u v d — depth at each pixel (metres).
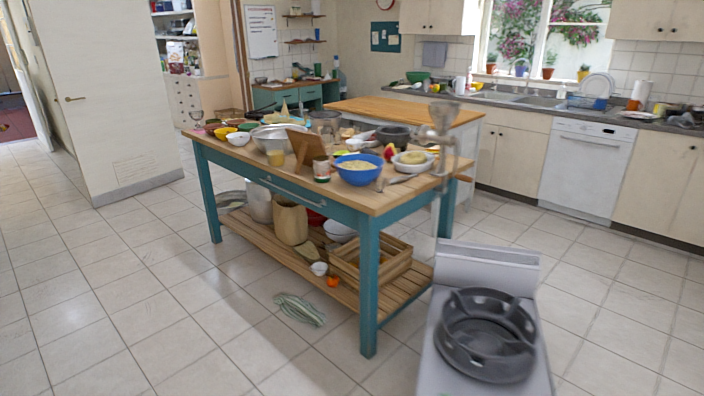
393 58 4.710
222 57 5.406
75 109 3.185
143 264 2.699
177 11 5.288
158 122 3.810
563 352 1.943
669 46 2.867
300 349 1.985
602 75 3.003
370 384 1.787
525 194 3.452
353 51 5.128
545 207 3.427
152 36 3.559
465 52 4.034
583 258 2.715
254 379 1.817
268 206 2.727
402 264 2.191
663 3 2.579
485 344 1.557
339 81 4.967
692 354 1.909
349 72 5.300
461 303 1.614
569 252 2.788
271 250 2.491
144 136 3.728
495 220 3.251
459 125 2.729
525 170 3.382
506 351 1.579
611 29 2.834
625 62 3.094
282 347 1.998
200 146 2.596
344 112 3.219
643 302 2.278
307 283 2.491
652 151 2.680
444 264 1.873
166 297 2.370
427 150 1.981
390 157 1.934
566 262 2.673
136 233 3.103
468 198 3.298
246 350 1.981
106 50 3.270
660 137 2.621
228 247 2.899
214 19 5.167
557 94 3.438
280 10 4.519
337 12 5.107
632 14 2.718
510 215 3.332
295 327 2.130
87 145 3.327
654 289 2.387
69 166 4.612
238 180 4.135
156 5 5.751
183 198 3.721
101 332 2.097
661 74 2.955
